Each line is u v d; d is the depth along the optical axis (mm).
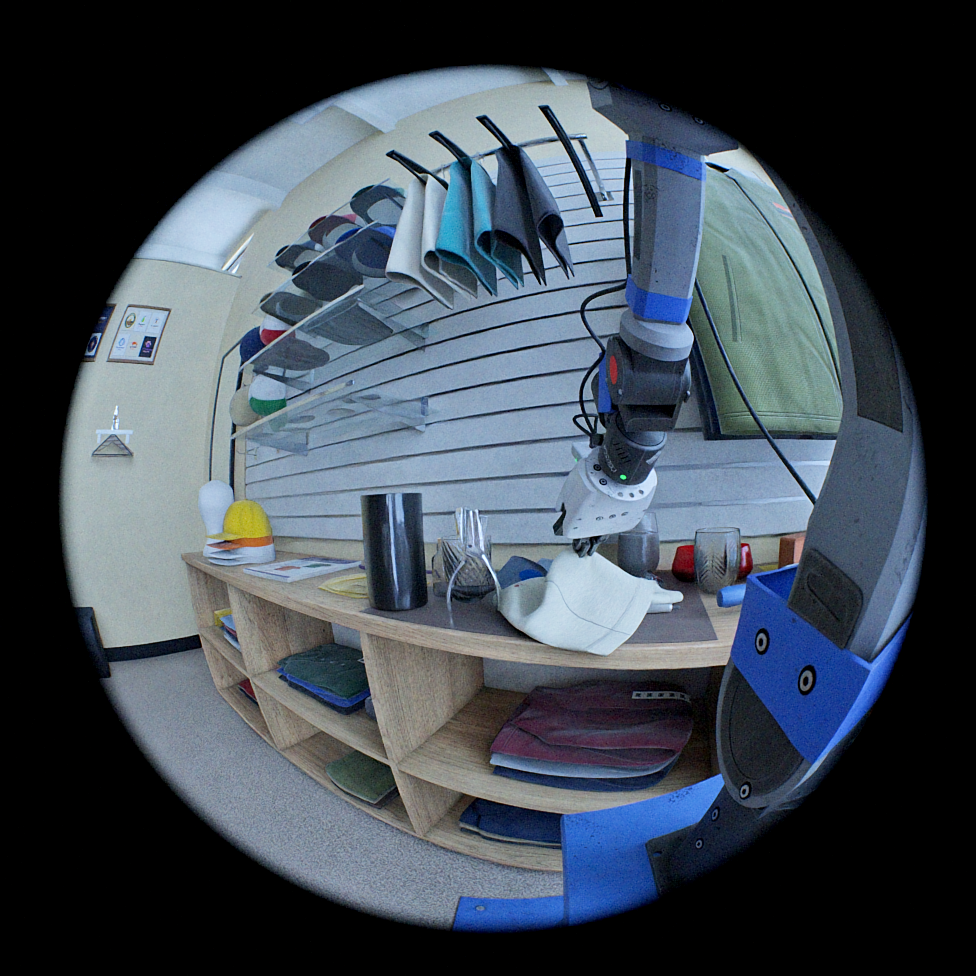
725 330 379
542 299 772
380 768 731
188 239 1432
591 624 392
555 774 441
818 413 313
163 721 590
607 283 714
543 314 773
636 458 295
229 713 965
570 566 462
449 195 442
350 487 1031
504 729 528
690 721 440
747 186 270
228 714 953
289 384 1035
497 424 828
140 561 1184
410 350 941
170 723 618
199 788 354
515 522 813
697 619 375
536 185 373
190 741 601
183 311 1326
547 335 771
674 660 314
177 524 1523
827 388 299
